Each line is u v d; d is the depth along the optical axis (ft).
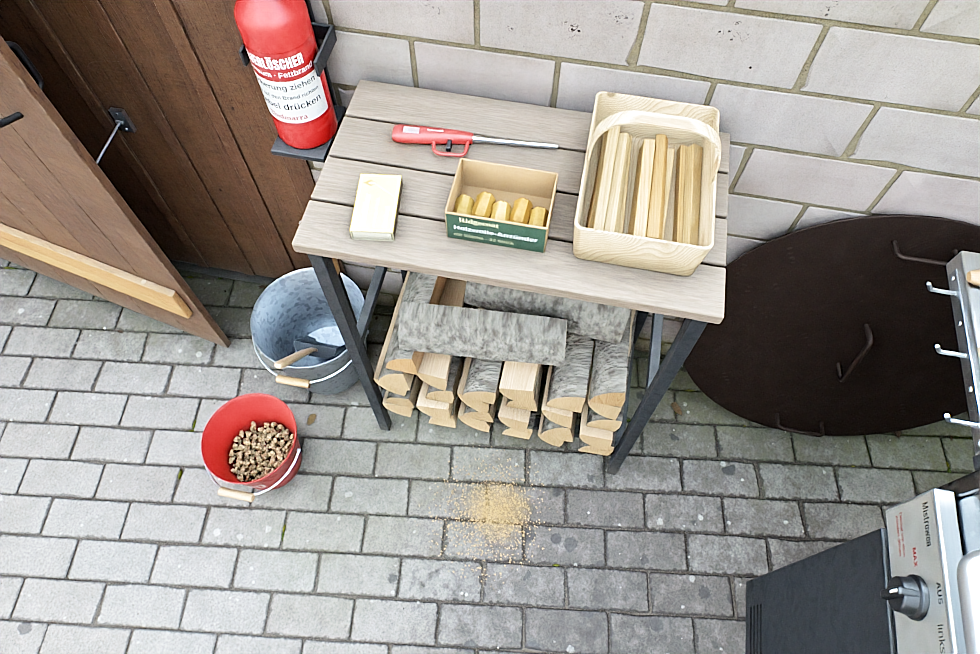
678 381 6.019
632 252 3.109
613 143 3.458
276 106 3.664
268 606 5.111
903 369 4.962
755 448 5.723
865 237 4.166
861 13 3.008
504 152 3.599
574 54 3.498
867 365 5.002
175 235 6.054
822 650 3.628
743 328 4.961
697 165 3.430
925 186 3.807
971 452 5.715
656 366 4.354
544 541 5.346
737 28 3.189
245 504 5.474
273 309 5.632
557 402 4.644
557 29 3.388
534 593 5.159
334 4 3.519
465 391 4.660
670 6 3.160
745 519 5.436
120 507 5.457
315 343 6.039
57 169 4.162
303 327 6.074
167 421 5.813
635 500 5.505
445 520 5.432
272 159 4.804
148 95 4.431
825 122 3.560
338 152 3.593
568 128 3.685
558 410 4.728
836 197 4.016
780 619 4.239
